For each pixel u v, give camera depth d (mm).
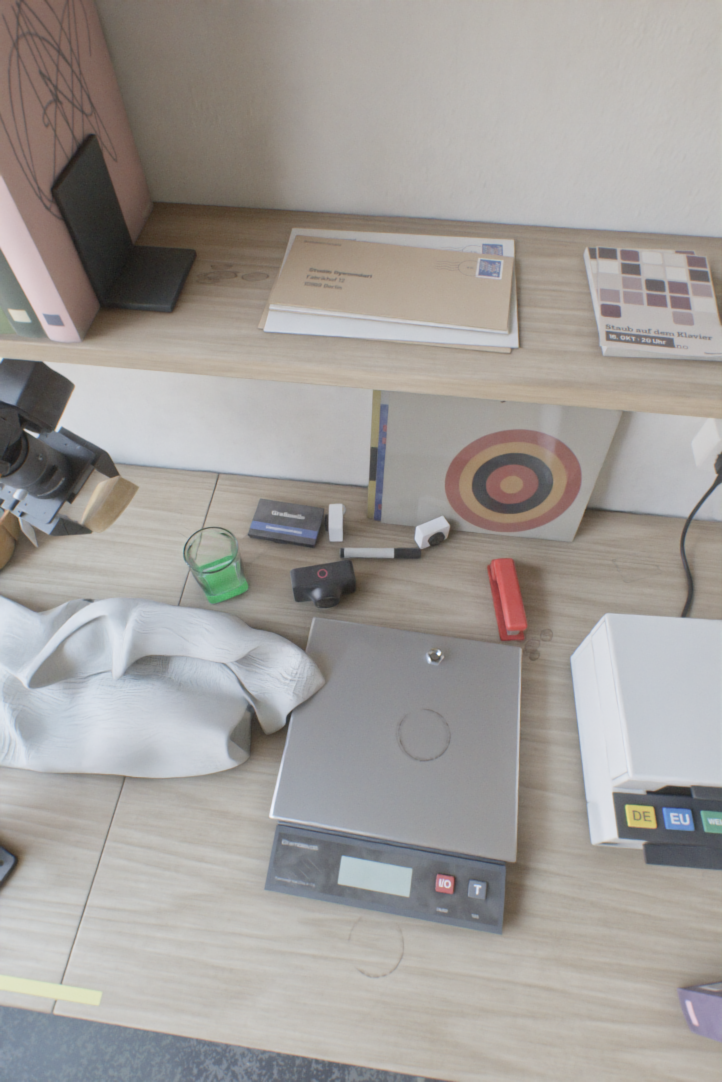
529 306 573
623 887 741
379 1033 671
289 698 806
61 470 711
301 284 581
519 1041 666
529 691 870
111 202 567
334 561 986
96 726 812
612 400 523
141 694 815
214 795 801
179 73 571
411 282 581
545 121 565
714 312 552
